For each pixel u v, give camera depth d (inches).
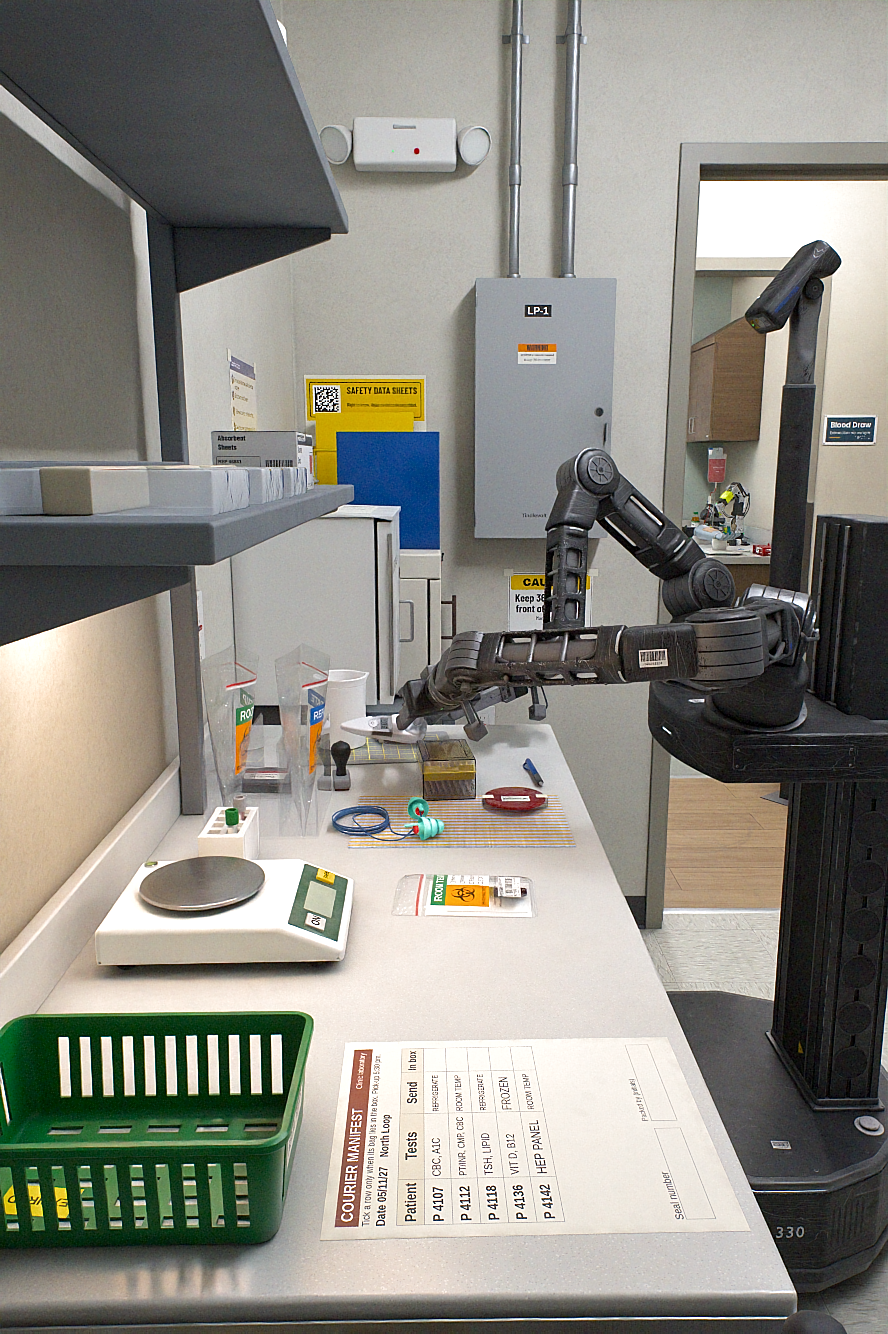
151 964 38.25
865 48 98.08
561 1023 34.24
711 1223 25.35
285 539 71.37
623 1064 31.93
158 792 50.01
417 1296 23.18
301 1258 24.24
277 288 93.47
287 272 99.79
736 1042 77.03
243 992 36.23
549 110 98.74
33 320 36.98
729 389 249.86
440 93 98.27
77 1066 29.22
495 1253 24.39
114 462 39.43
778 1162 64.00
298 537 71.35
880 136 99.74
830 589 66.28
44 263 38.06
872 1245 65.47
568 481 69.91
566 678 49.93
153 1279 23.65
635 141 99.45
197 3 25.00
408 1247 24.57
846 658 64.17
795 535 64.29
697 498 286.95
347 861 48.04
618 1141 28.34
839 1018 67.92
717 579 71.71
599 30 97.35
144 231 51.05
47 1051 29.15
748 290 261.72
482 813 54.39
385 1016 34.66
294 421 104.20
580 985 36.72
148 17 25.80
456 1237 24.88
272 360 90.41
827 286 155.27
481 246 101.25
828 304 155.83
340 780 58.20
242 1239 24.53
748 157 99.49
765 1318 23.09
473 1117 29.35
